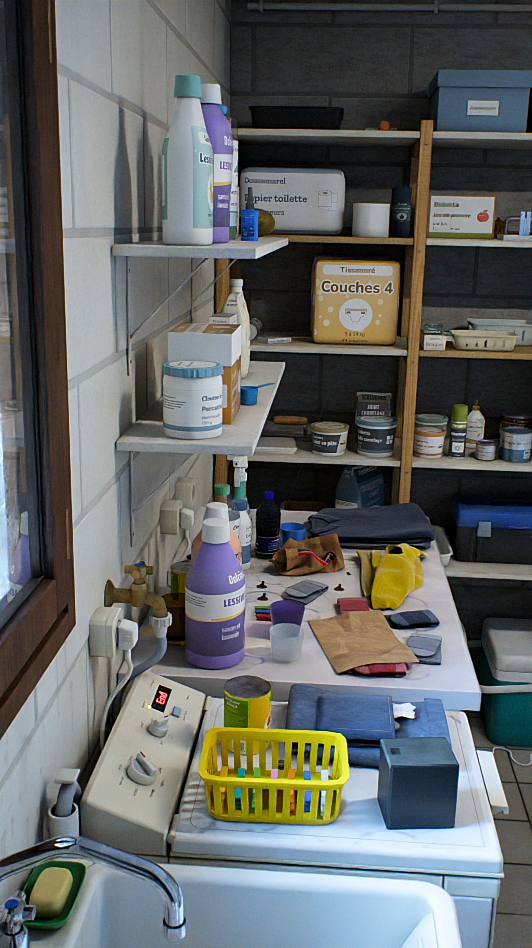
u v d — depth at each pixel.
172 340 1.745
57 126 1.207
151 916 1.242
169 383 1.640
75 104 1.314
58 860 1.249
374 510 2.604
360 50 3.029
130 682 1.726
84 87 1.358
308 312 3.253
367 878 1.228
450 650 1.843
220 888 1.223
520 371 3.252
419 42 3.009
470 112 2.726
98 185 1.457
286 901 1.221
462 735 1.576
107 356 1.562
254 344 2.928
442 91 2.718
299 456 3.000
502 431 2.990
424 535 2.383
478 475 3.359
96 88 1.429
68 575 1.342
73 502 1.386
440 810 1.323
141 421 1.790
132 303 1.733
